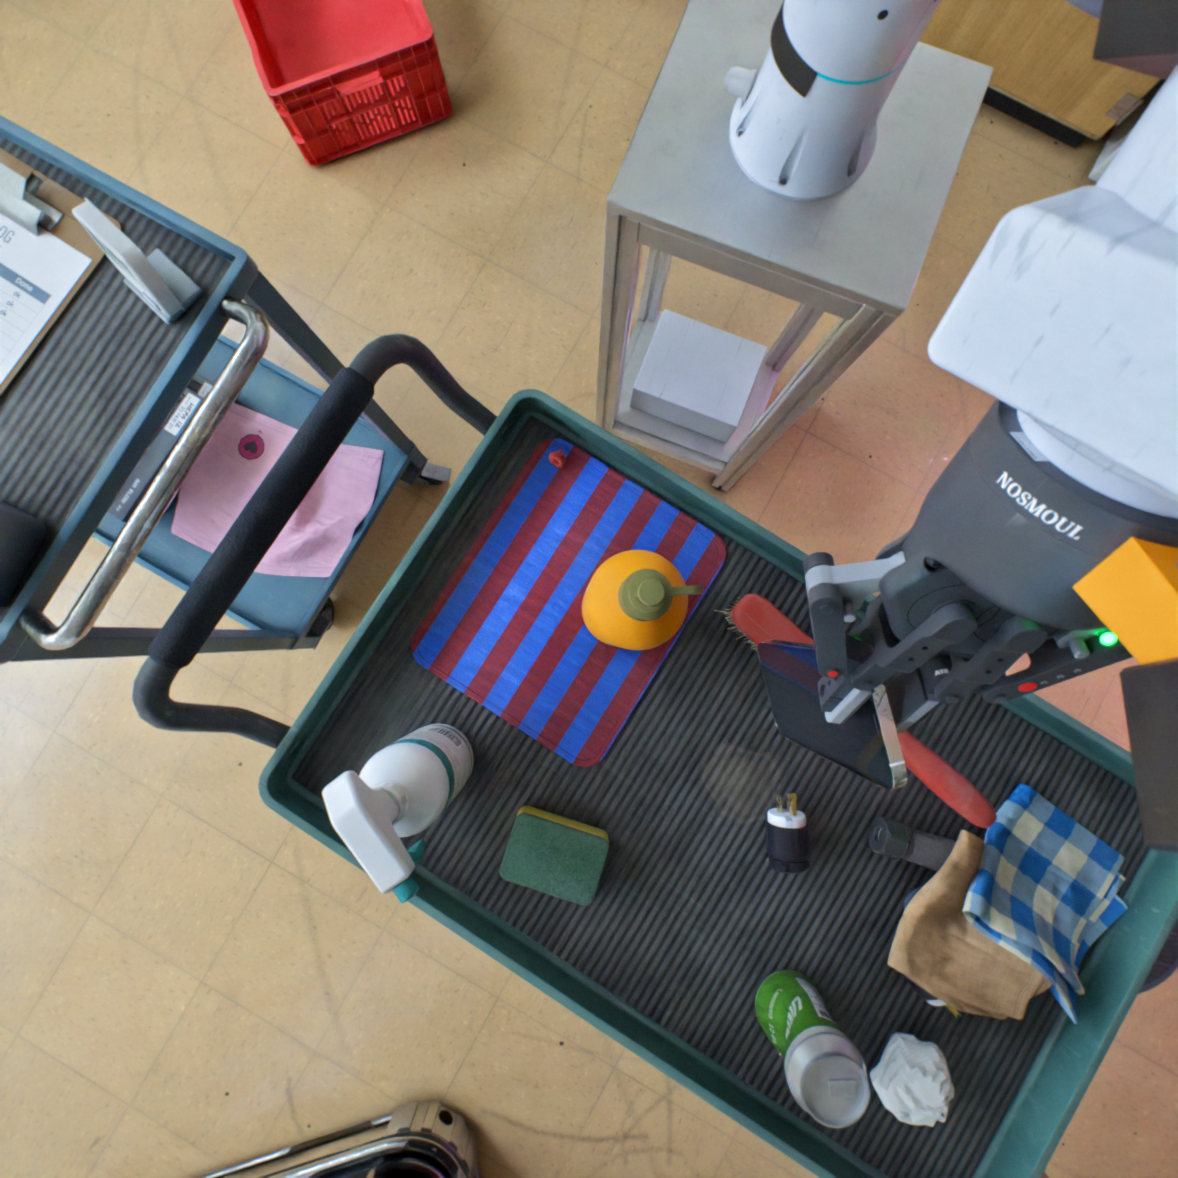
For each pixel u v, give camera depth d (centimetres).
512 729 61.4
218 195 152.4
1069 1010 54.2
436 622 62.1
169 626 46.5
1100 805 60.6
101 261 64.5
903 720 29.4
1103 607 16.4
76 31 156.4
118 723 141.0
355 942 136.6
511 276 150.3
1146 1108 133.1
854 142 59.9
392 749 48.4
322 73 132.2
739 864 60.2
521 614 62.1
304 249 151.1
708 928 59.7
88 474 62.6
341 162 153.1
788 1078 48.5
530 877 57.0
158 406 61.6
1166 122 12.6
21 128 63.6
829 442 146.4
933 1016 58.9
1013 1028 58.8
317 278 150.4
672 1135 132.9
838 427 146.7
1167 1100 133.3
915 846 57.0
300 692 141.5
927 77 65.8
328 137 147.2
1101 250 11.8
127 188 63.0
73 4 157.1
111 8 156.9
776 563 62.9
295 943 136.6
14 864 138.3
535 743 61.3
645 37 155.8
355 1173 121.1
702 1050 58.7
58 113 154.4
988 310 13.7
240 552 47.1
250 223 151.7
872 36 48.7
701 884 60.0
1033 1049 58.6
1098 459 14.6
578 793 60.8
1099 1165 132.2
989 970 55.6
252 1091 133.9
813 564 24.1
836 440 146.5
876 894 59.9
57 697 141.6
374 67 135.0
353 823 38.9
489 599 62.3
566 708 61.3
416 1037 134.8
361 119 152.5
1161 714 13.5
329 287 150.2
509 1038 134.8
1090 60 127.9
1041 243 12.4
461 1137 127.8
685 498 62.3
